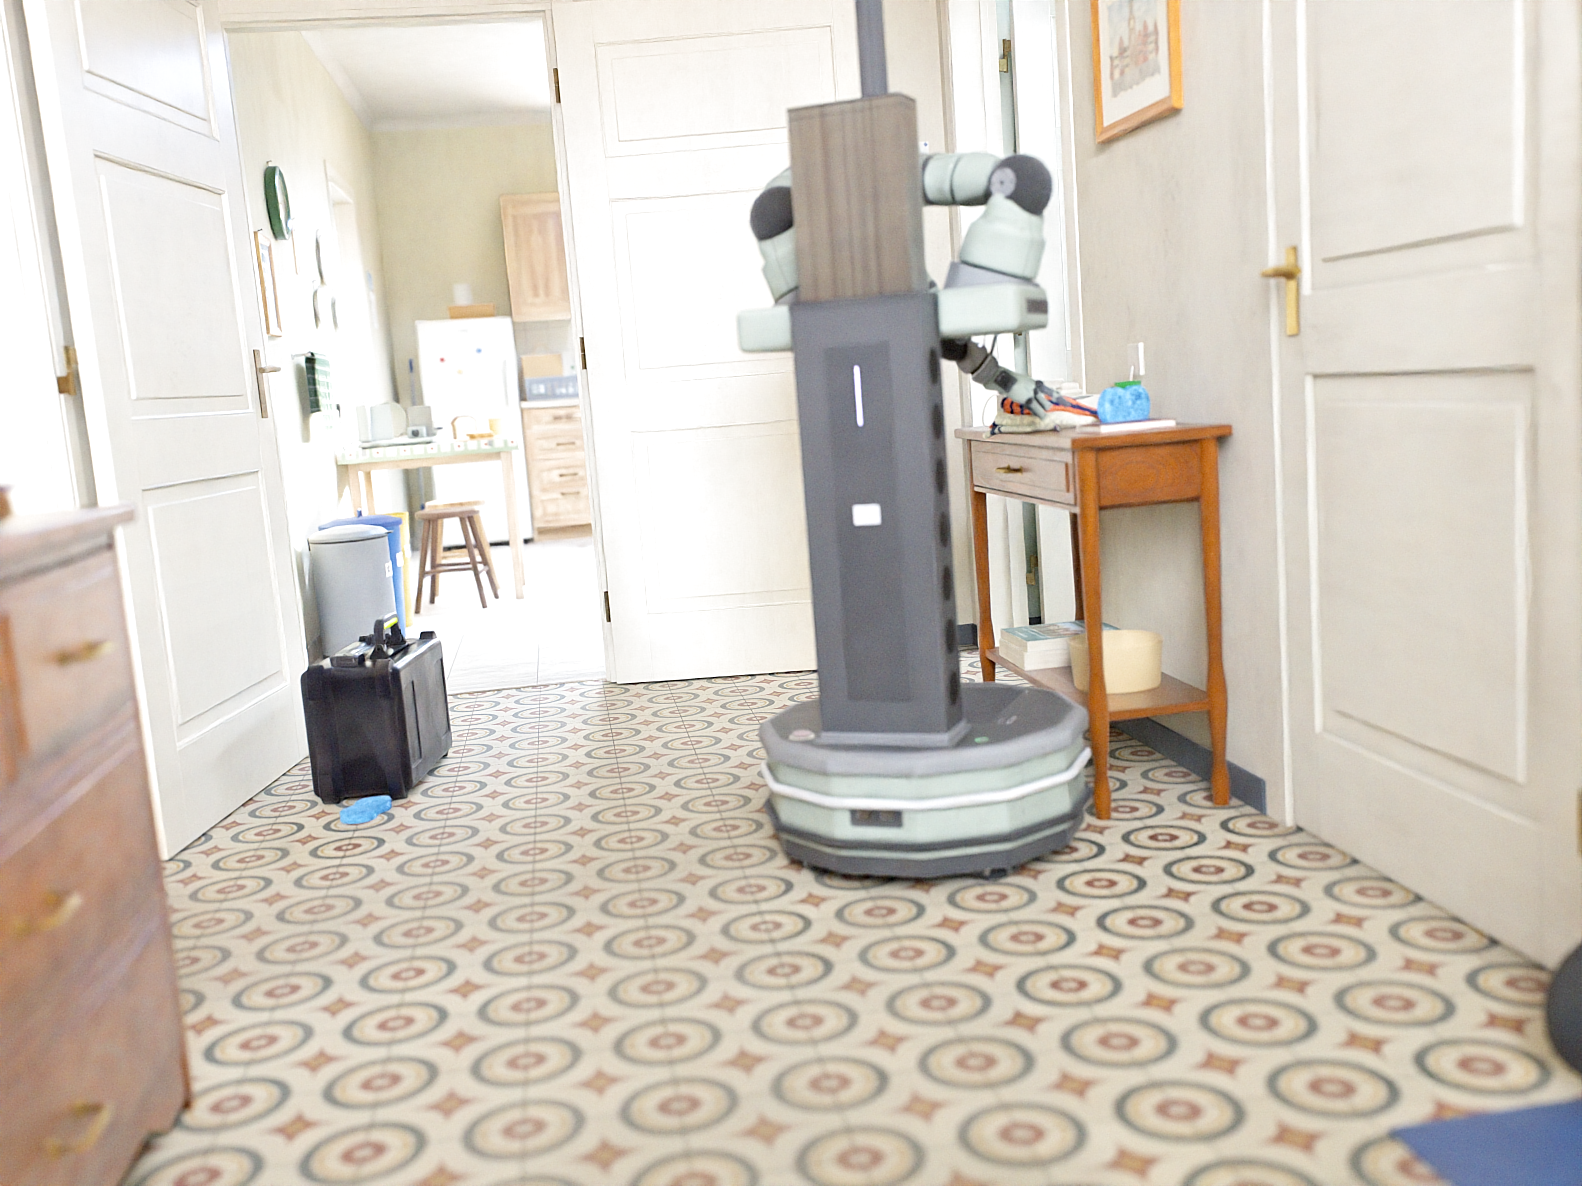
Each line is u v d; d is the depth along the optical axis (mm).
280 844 3325
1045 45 4634
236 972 2578
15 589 1604
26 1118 1487
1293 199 2667
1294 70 2623
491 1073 2112
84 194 3102
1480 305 2170
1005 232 2708
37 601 1653
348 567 5605
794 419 4668
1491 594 2218
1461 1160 1697
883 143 2558
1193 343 3117
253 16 4459
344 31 7401
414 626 6454
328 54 7797
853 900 2685
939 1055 2059
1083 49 3566
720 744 3919
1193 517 3200
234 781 3627
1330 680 2726
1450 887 2392
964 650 4944
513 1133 1936
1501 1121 1771
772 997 2293
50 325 3079
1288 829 2892
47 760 1649
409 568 6447
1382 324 2424
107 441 3122
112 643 1788
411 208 9871
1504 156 2095
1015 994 2236
